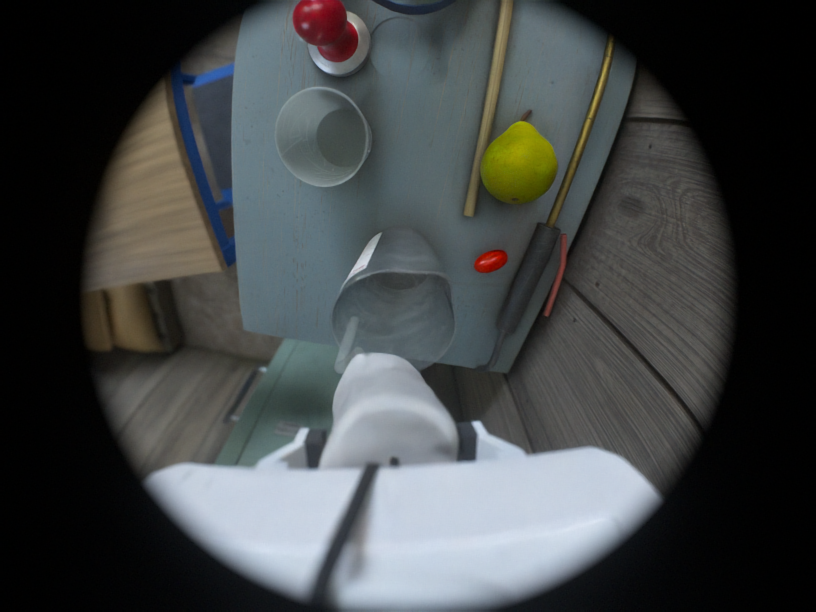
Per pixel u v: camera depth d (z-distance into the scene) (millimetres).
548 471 106
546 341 376
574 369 310
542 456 117
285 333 399
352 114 270
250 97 259
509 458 118
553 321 368
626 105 274
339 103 265
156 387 1236
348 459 133
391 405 137
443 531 82
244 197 308
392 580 54
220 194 1118
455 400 692
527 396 395
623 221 272
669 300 208
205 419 1175
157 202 328
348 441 135
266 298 372
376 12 226
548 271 352
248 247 337
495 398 490
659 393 200
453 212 317
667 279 213
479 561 72
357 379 183
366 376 181
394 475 107
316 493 96
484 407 528
